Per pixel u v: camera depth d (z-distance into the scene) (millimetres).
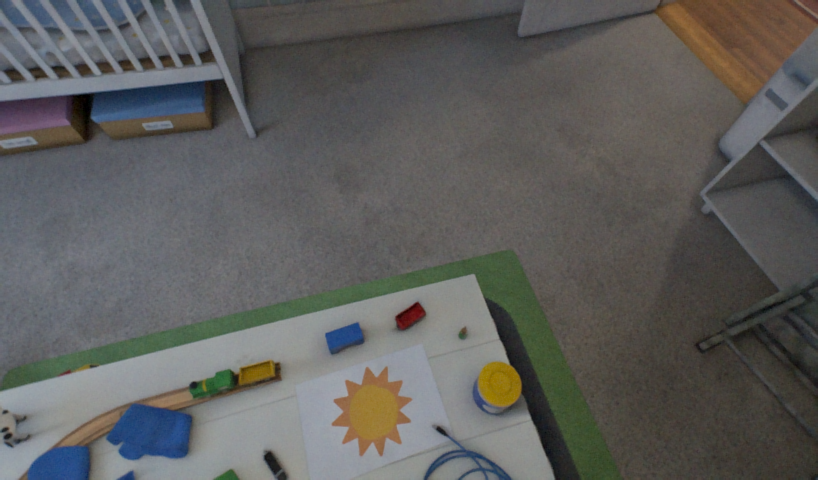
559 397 1455
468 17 2589
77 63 1627
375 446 908
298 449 903
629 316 1623
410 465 893
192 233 1755
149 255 1697
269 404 947
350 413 940
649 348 1562
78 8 1463
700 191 1952
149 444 891
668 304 1655
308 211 1831
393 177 1946
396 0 2390
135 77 1677
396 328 1044
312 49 2410
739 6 2711
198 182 1893
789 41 2532
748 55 2465
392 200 1876
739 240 1714
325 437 915
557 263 1733
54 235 1733
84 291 1613
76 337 1525
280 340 1021
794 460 1398
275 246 1735
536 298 1647
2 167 1898
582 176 1981
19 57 1571
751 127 1920
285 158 1984
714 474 1365
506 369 897
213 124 2080
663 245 1795
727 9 2694
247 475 878
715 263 1757
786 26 2606
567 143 2090
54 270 1655
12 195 1825
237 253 1713
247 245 1733
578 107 2226
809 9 2684
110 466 885
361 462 893
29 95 1646
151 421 909
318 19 2358
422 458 900
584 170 2001
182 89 1996
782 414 1466
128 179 1889
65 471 870
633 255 1765
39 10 1615
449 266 1707
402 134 2091
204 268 1674
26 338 1521
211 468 884
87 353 1495
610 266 1734
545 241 1787
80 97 2060
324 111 2157
